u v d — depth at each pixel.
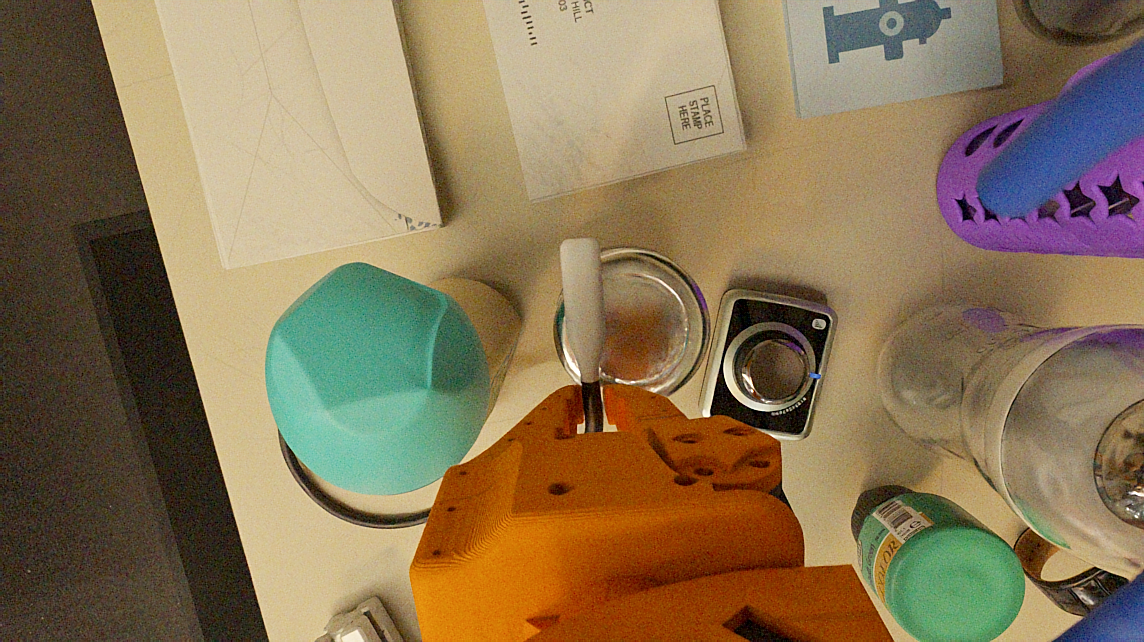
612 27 0.306
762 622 0.098
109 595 1.249
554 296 0.338
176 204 0.340
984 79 0.309
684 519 0.109
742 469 0.120
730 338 0.319
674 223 0.330
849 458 0.342
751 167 0.325
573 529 0.110
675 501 0.110
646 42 0.306
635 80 0.308
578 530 0.110
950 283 0.329
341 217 0.322
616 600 0.102
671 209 0.330
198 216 0.340
